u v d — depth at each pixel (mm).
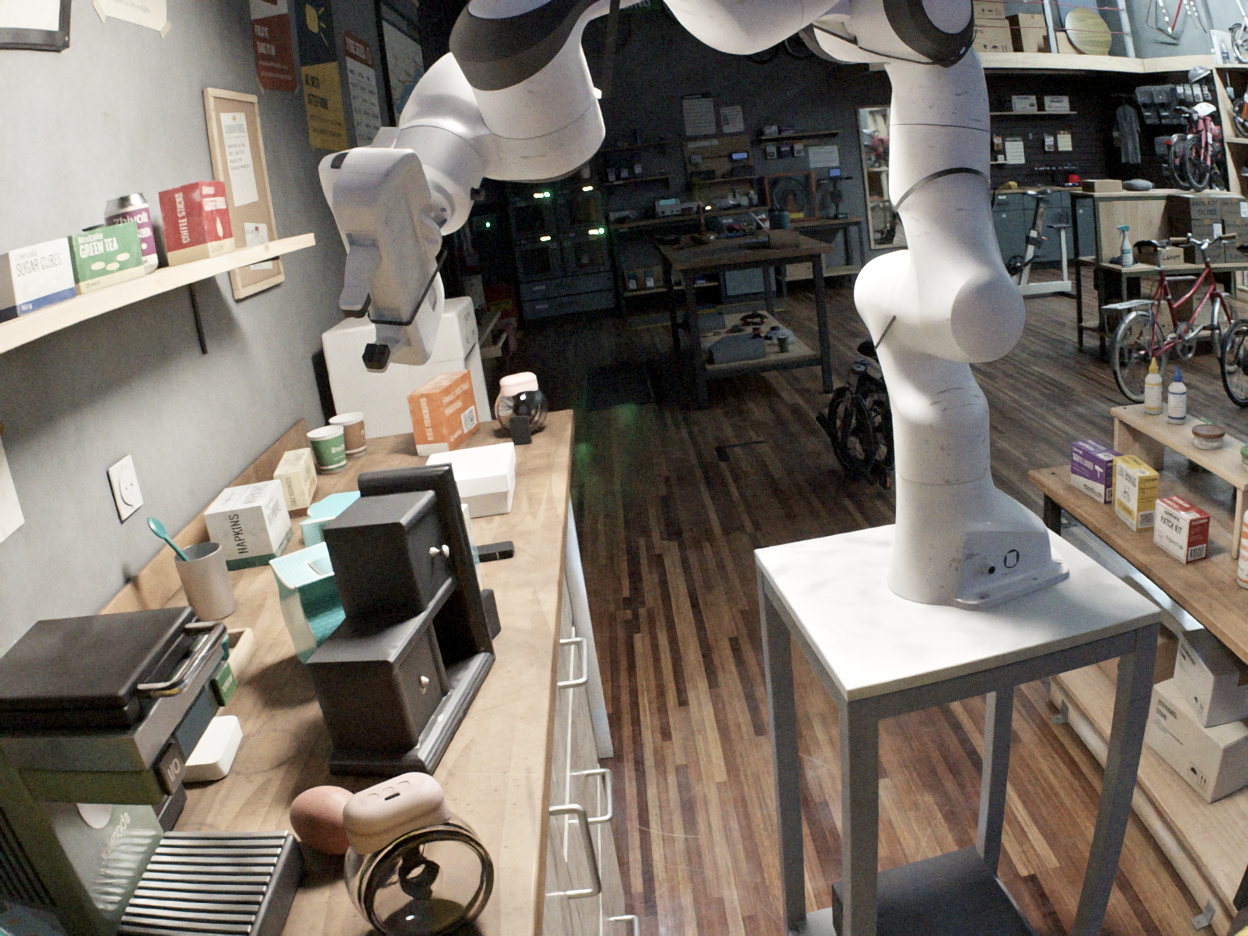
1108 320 5751
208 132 1686
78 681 546
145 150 1412
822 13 856
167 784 542
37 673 560
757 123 9263
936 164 938
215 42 1724
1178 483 1978
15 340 708
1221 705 1601
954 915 1296
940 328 938
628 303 9770
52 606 1040
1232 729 1589
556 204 8982
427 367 2224
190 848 705
